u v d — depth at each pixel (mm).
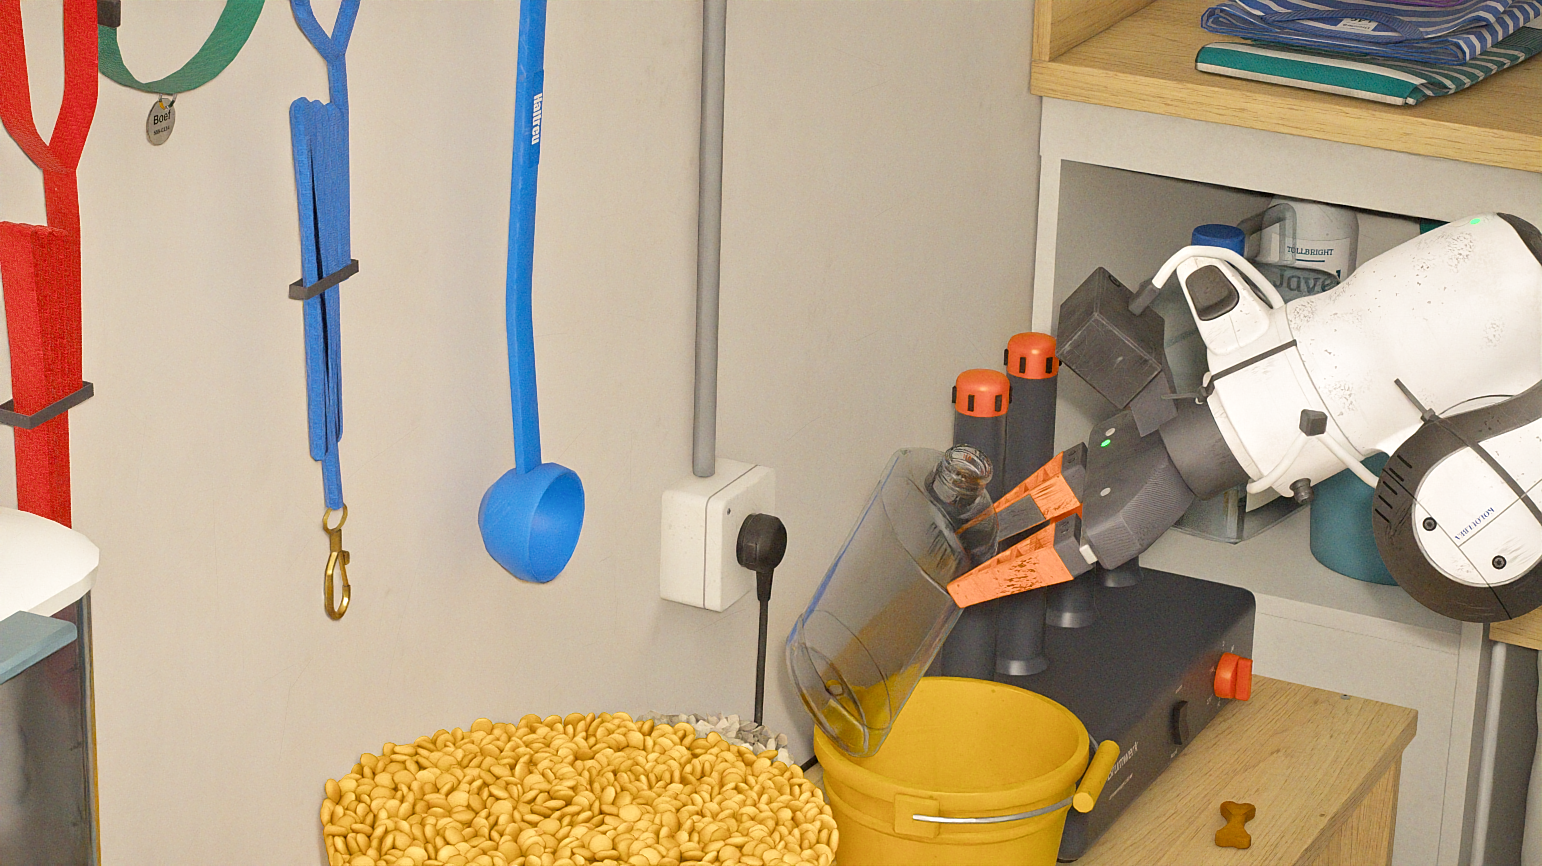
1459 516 1735
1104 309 1852
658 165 2493
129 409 1982
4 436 1886
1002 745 2401
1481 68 3023
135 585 2018
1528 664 3254
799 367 2763
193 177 1997
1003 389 2660
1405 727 2979
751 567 2607
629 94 2436
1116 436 1933
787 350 2737
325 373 2050
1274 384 1841
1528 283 1804
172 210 1984
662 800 1967
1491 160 2914
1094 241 3226
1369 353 1828
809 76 2685
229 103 2015
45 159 1795
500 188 2303
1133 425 1932
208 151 2005
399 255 2207
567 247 2397
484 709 2410
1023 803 2260
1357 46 2962
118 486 1986
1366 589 3169
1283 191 3034
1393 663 3118
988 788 2253
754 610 2769
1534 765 3170
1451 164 2962
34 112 1859
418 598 2304
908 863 2283
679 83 2499
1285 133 2986
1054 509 1955
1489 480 1733
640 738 2041
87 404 1946
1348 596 3154
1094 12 3135
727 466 2636
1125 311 1872
